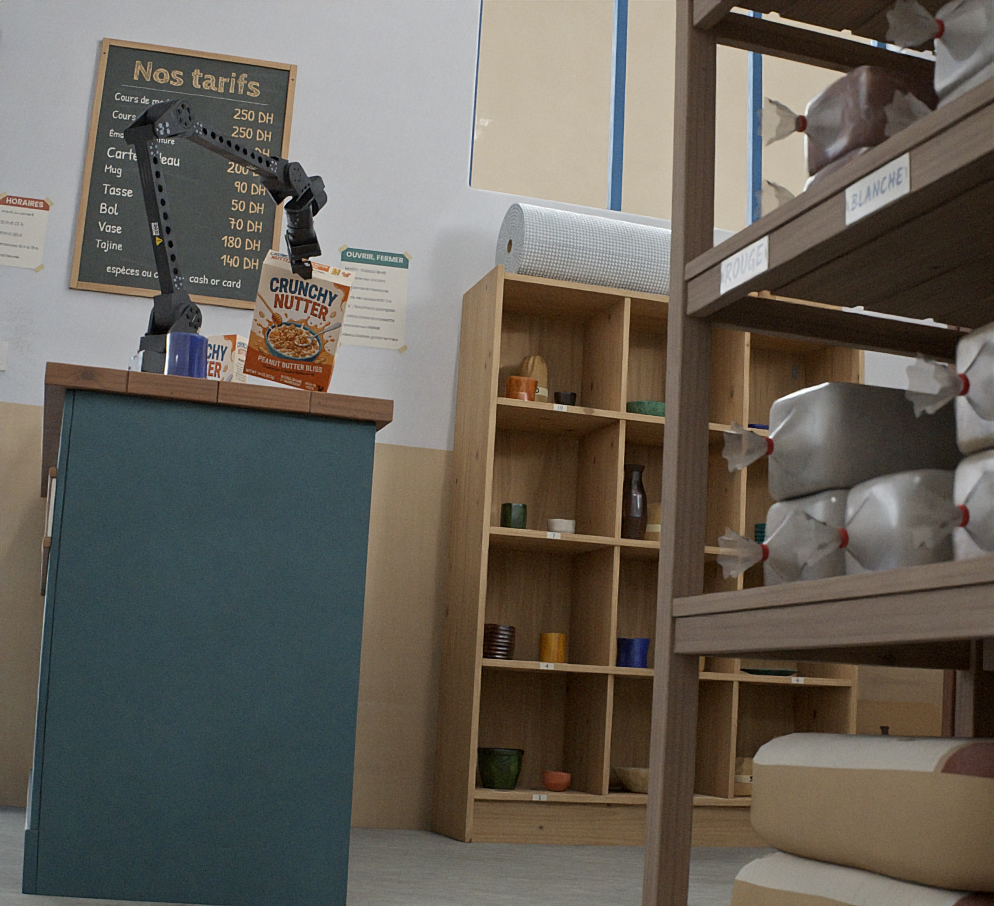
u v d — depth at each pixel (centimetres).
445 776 424.9
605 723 418.1
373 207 454.4
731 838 425.5
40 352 418.9
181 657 253.9
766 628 144.3
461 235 461.7
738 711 467.4
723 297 162.2
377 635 437.5
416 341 452.8
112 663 250.3
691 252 172.1
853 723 439.8
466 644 417.6
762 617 145.3
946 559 137.1
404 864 337.1
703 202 173.4
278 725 257.3
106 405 255.7
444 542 447.2
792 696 473.7
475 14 473.3
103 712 248.7
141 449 256.5
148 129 276.5
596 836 413.6
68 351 421.3
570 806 412.5
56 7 432.8
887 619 123.3
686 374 169.8
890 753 128.1
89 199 427.7
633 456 468.1
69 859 243.5
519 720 445.9
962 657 177.0
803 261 147.3
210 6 447.3
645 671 422.4
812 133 165.7
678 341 170.6
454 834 410.5
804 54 181.7
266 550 260.8
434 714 439.3
